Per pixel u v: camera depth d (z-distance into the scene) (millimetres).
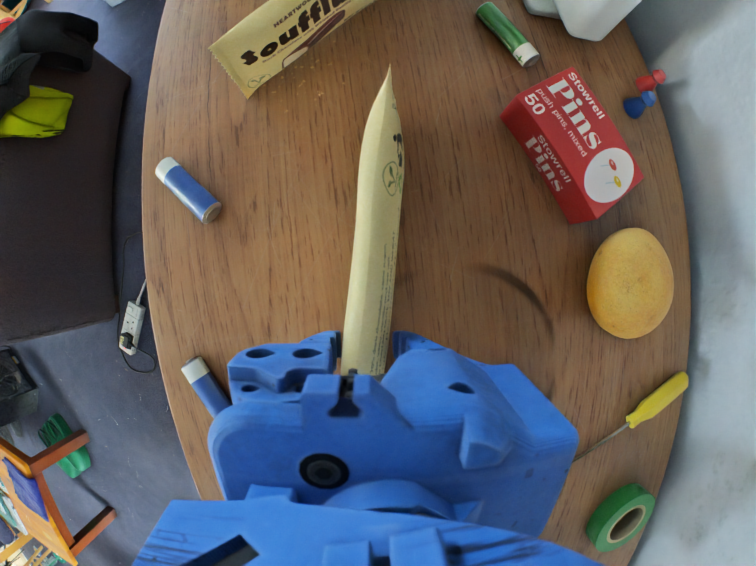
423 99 169
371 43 168
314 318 176
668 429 172
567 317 171
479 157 169
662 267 121
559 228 169
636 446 173
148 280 178
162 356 180
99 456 942
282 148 172
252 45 123
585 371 172
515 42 152
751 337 115
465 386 54
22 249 494
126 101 874
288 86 171
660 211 166
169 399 181
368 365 116
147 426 921
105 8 857
